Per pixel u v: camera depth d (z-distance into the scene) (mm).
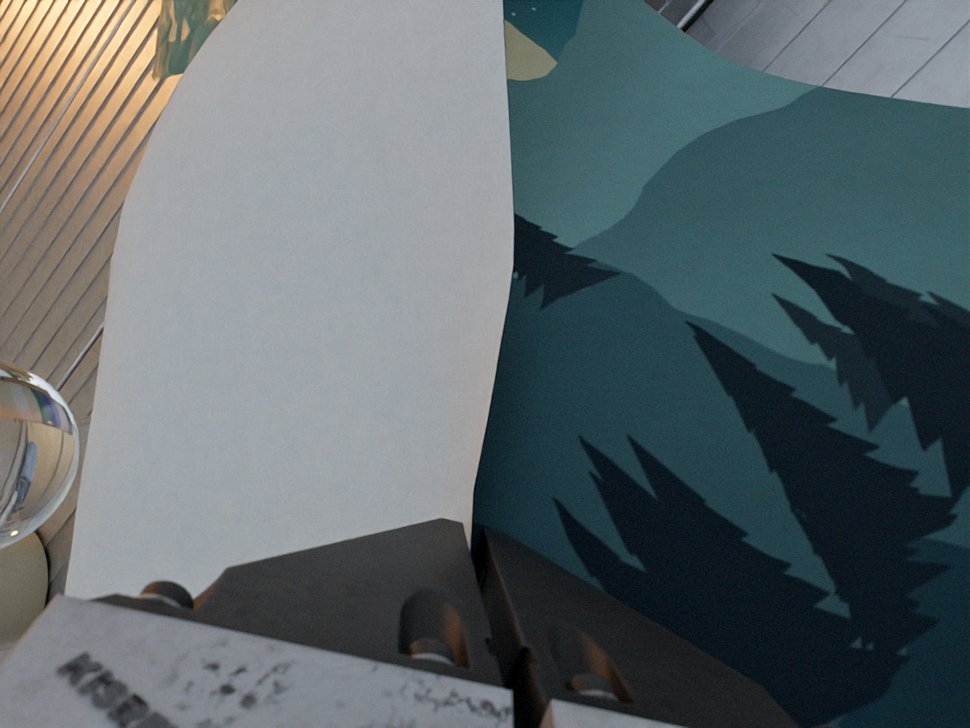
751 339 142
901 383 132
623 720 69
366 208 152
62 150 453
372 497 153
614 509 137
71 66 463
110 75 437
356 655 71
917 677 125
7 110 500
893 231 147
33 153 471
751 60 234
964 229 142
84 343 407
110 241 409
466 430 138
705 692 84
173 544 177
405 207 147
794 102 200
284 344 165
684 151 192
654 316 148
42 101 476
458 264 140
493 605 107
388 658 72
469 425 136
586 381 144
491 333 132
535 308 151
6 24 521
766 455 133
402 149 145
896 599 125
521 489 142
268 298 167
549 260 158
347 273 156
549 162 196
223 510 171
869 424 131
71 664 59
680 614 132
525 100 230
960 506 125
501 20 130
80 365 406
